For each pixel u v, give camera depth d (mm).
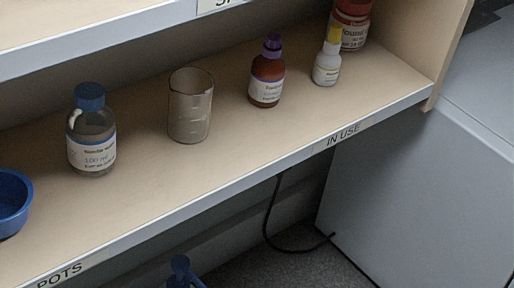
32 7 482
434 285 1088
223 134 770
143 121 769
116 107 781
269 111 808
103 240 643
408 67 907
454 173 971
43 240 635
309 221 1309
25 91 722
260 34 917
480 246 983
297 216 1293
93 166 684
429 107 921
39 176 691
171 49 825
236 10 858
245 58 879
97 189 688
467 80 1007
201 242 1127
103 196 682
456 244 1018
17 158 706
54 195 676
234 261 1220
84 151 669
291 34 931
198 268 1167
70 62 737
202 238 1133
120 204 677
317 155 1243
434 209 1027
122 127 758
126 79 807
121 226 658
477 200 956
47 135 735
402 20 893
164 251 1104
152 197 689
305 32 939
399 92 865
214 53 879
